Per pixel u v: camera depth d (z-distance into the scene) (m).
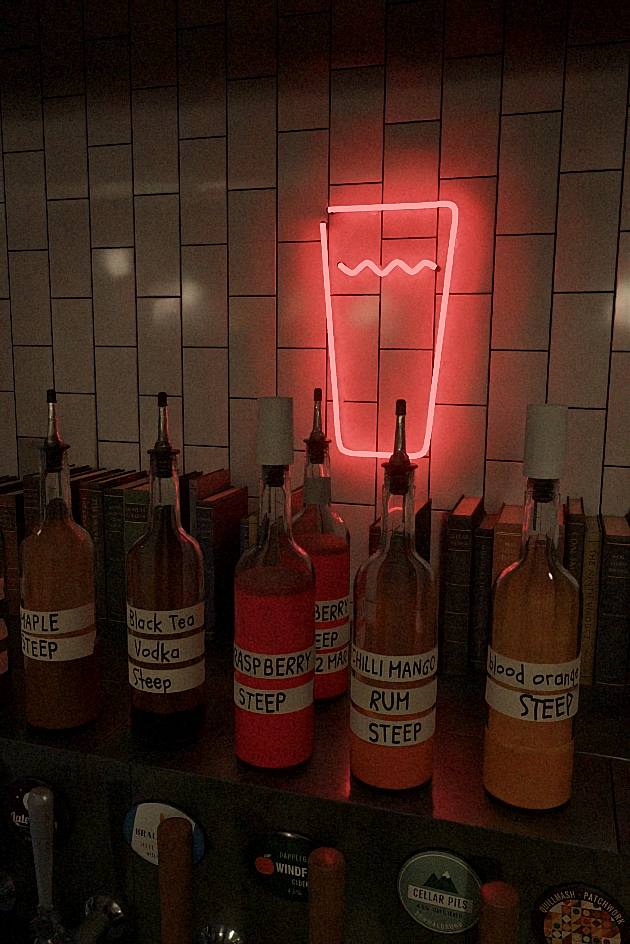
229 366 1.211
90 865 0.835
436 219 1.088
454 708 0.918
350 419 1.165
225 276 1.191
